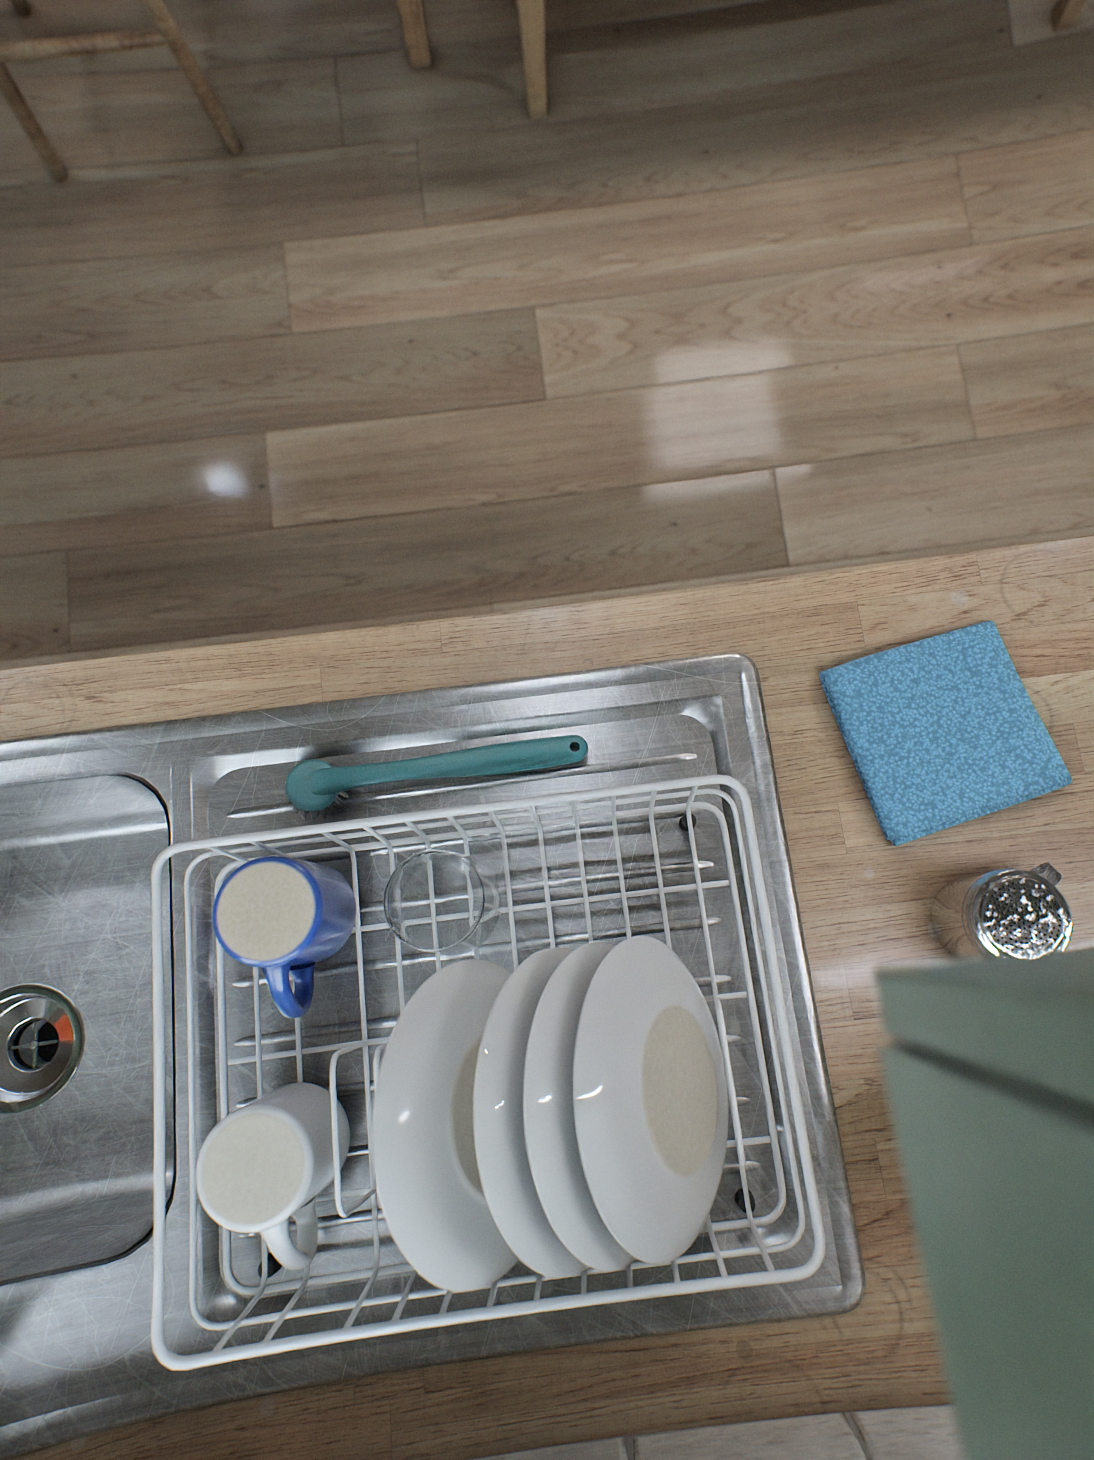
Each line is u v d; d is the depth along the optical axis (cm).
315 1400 76.1
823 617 87.6
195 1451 75.8
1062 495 185.8
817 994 81.0
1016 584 87.8
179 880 83.9
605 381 193.0
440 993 67.8
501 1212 61.4
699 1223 68.6
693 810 84.5
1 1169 96.0
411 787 85.6
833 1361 75.7
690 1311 76.2
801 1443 71.2
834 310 194.8
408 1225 61.6
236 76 208.4
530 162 203.1
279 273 199.3
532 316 196.2
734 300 195.8
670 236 199.0
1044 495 185.9
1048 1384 20.3
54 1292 77.9
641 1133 63.8
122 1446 76.0
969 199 198.8
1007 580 87.9
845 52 206.1
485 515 187.9
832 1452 69.9
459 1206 64.1
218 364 195.5
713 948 82.3
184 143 205.6
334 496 189.4
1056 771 82.4
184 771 85.8
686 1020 71.0
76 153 205.4
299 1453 75.5
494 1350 76.0
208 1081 80.9
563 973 67.3
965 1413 26.0
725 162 202.0
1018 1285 20.8
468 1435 75.3
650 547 185.8
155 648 183.9
